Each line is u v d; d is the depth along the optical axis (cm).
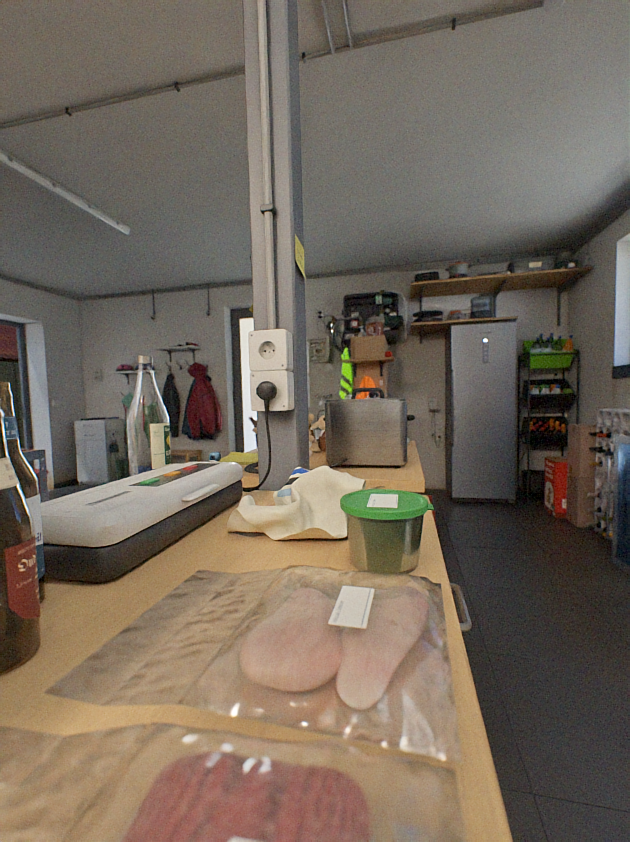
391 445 107.0
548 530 310.3
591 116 212.8
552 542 285.3
